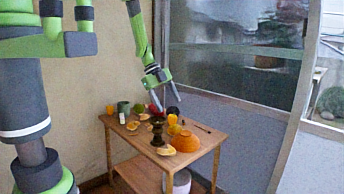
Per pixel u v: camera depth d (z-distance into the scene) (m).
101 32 0.922
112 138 1.146
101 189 1.106
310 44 0.545
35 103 0.309
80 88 0.926
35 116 0.312
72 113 0.929
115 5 0.930
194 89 1.045
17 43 0.188
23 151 0.327
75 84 0.903
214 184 0.882
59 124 0.894
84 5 0.179
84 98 0.955
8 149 0.742
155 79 0.649
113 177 1.219
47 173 0.348
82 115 0.971
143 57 0.666
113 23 0.953
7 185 0.761
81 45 0.173
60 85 0.852
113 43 0.986
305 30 0.549
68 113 0.914
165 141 0.734
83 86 0.935
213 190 0.890
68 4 0.773
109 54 0.988
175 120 0.850
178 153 0.653
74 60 0.868
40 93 0.322
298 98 0.613
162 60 1.204
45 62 0.777
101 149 1.109
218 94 0.930
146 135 0.778
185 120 0.942
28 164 0.338
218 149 0.811
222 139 0.761
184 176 0.901
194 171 1.191
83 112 0.971
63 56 0.162
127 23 1.009
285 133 0.673
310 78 0.569
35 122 0.313
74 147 0.982
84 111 0.973
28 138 0.305
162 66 1.217
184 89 1.106
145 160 1.151
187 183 0.848
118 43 1.006
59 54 0.163
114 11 0.937
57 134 0.899
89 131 1.024
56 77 0.829
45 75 0.792
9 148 0.745
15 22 0.242
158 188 0.920
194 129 0.844
